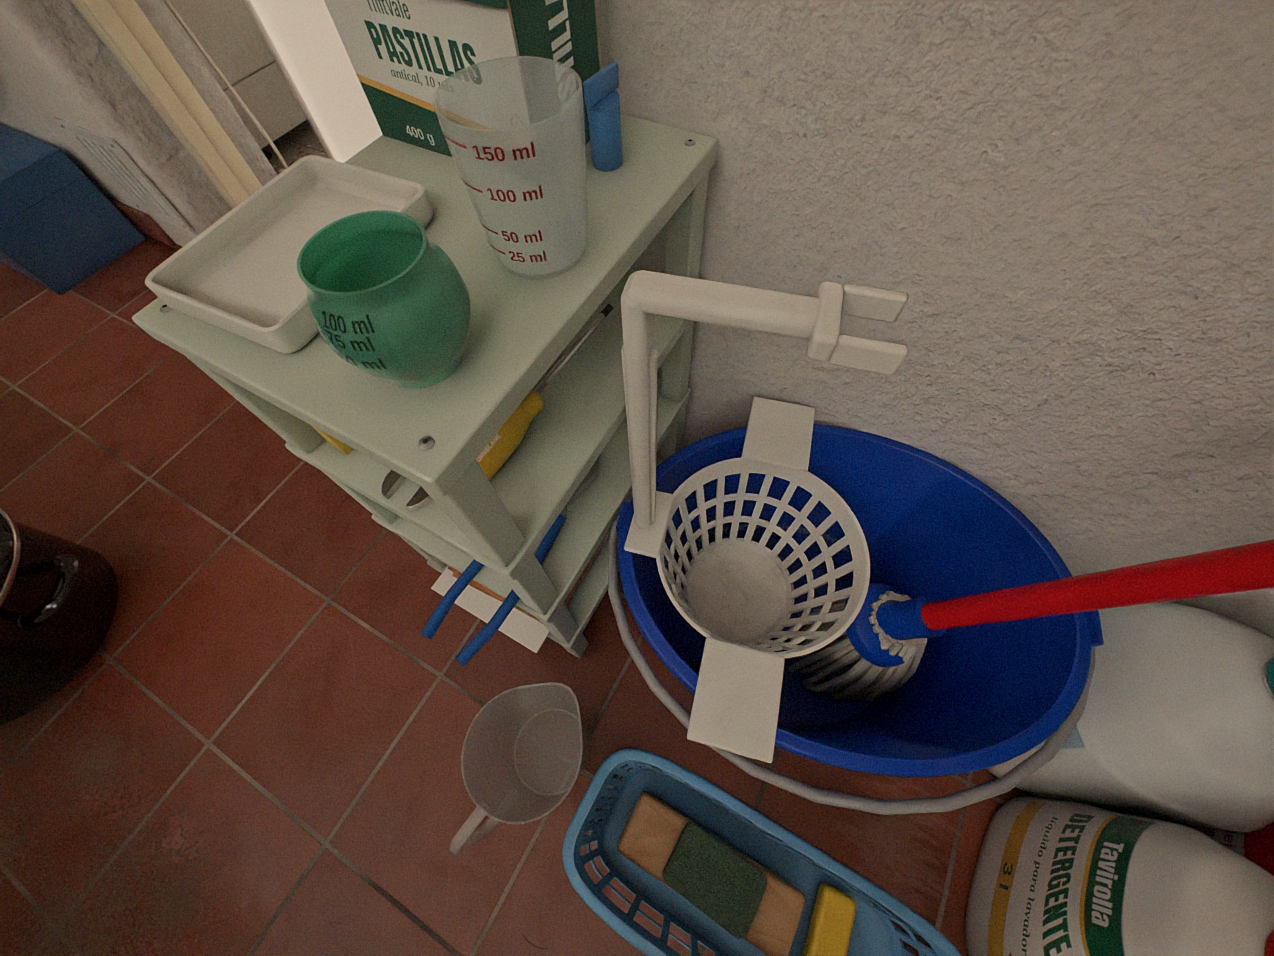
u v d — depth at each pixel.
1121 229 0.268
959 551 0.490
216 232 0.264
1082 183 0.261
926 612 0.402
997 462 0.436
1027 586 0.335
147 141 0.840
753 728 0.351
